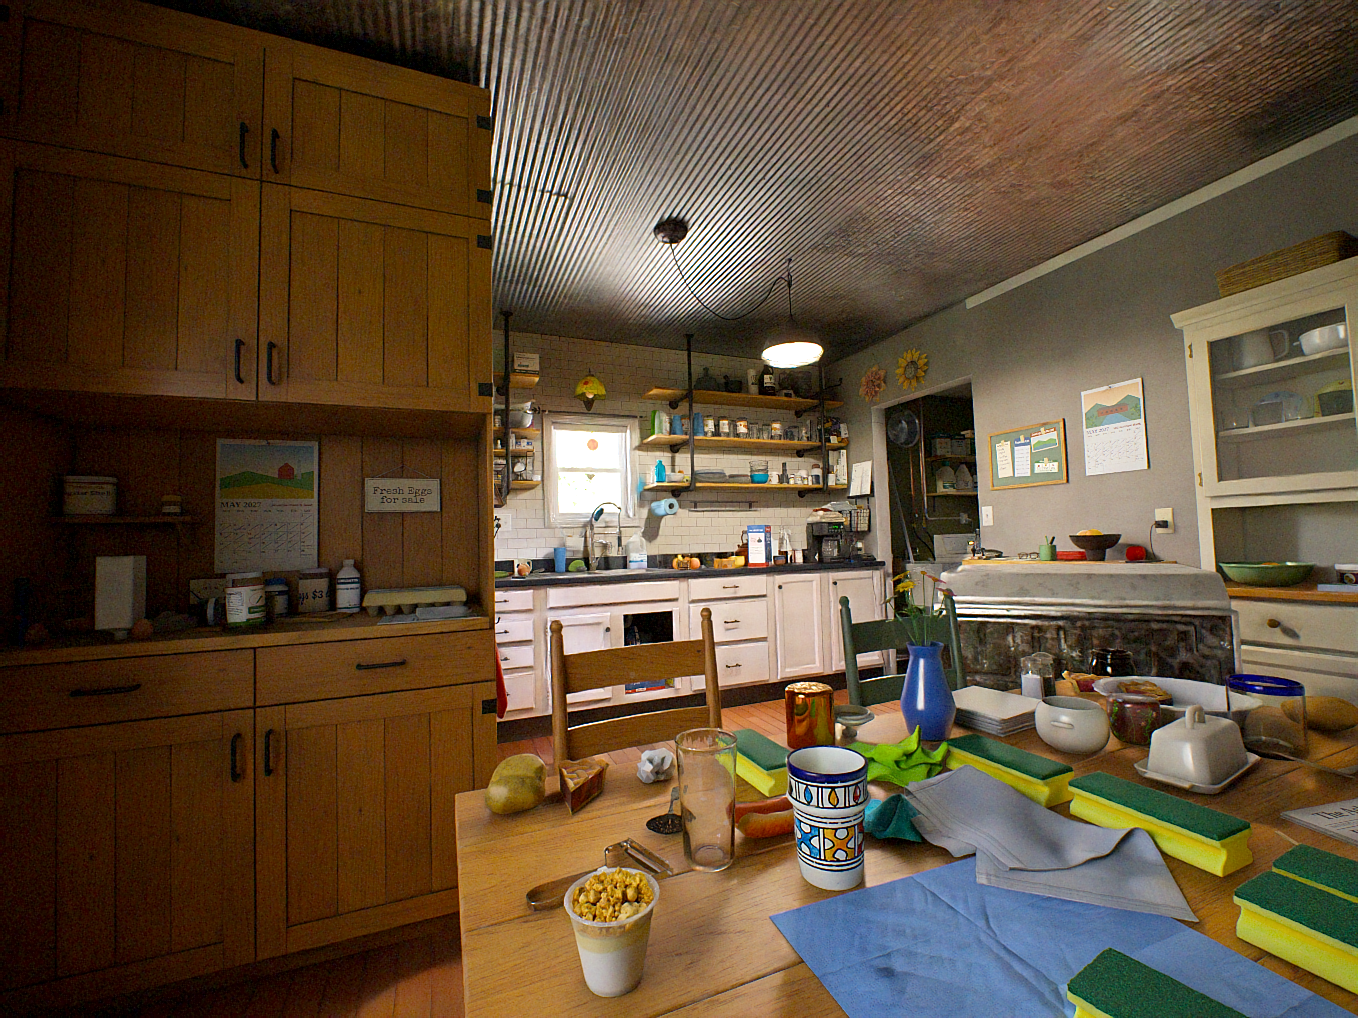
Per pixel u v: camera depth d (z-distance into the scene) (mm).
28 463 1492
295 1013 1356
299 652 1493
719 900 549
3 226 1309
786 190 2412
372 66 1651
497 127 1990
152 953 1344
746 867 603
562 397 4022
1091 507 2896
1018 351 3260
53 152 1352
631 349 4245
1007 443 3316
